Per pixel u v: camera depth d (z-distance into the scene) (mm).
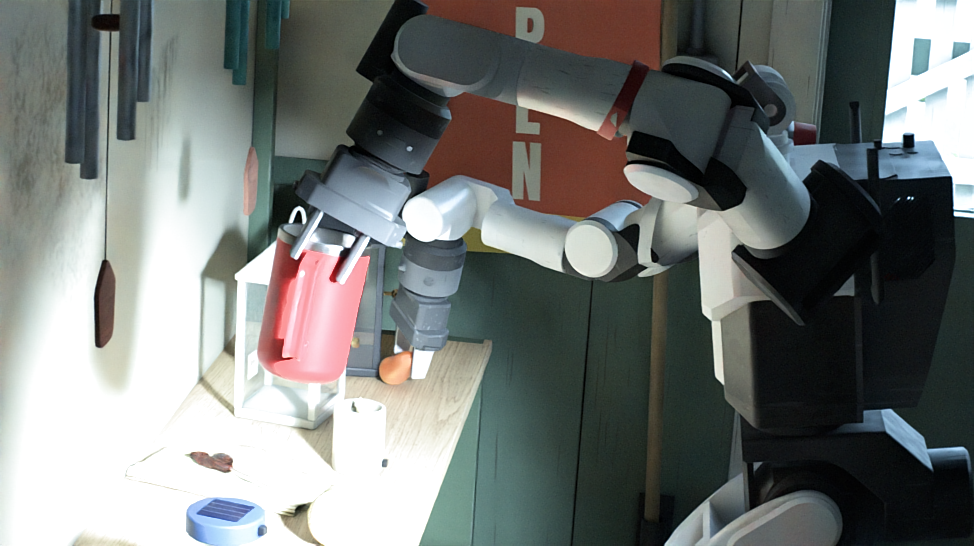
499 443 3648
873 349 2540
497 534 3685
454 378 3253
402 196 2236
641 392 3602
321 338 2288
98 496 2650
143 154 2738
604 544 3669
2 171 2180
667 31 3362
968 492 2618
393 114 2202
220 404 3071
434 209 3012
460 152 3503
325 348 2293
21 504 2331
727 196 2170
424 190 3086
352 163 2225
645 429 3615
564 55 2181
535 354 3607
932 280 2516
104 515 2648
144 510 2673
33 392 2347
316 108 3553
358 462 2832
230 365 3241
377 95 2214
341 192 2230
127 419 2765
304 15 3521
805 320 2413
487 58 2161
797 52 3435
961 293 3620
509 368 3617
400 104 2200
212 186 3145
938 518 2625
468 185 3090
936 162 2557
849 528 2627
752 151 2176
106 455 2674
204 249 3127
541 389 3619
